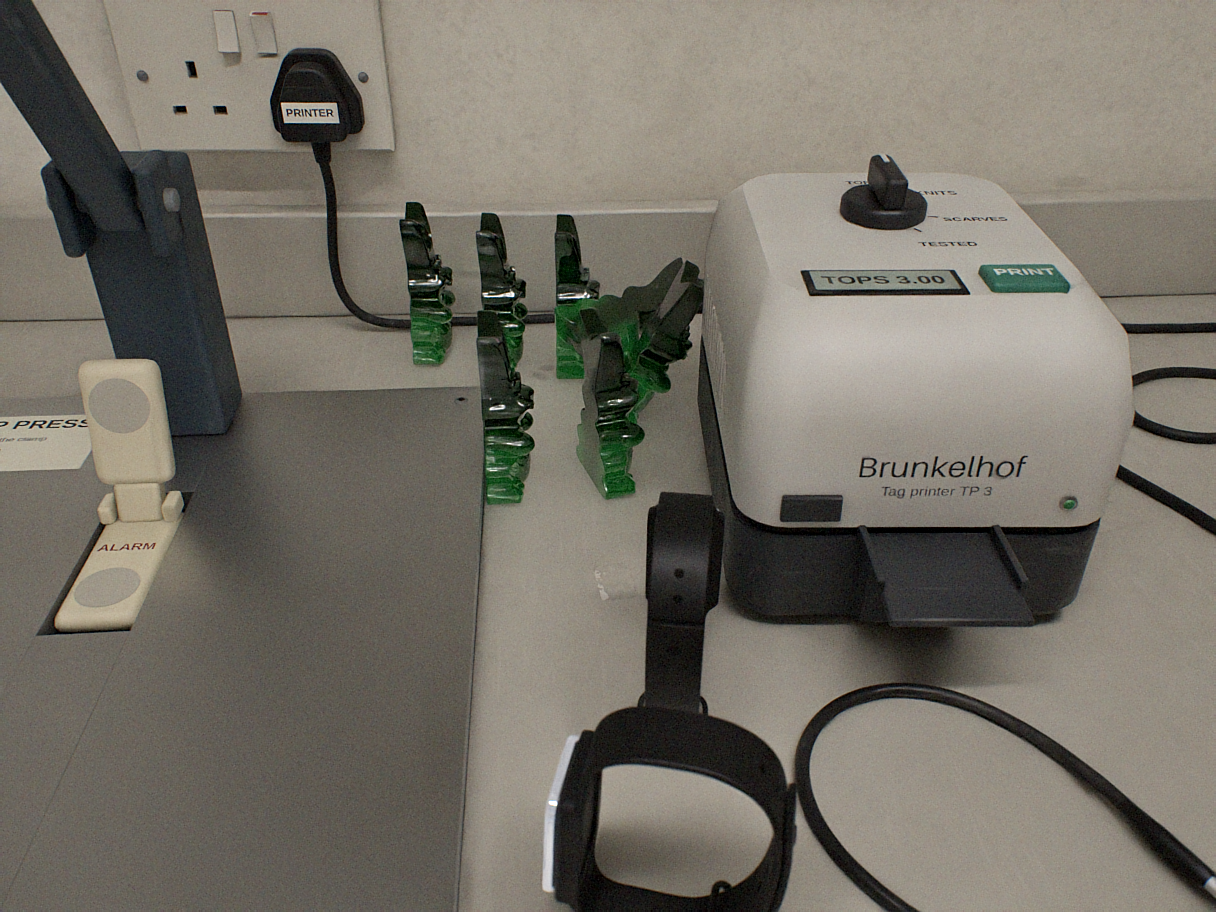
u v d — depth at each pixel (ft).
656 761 0.934
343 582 1.479
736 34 2.091
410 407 1.871
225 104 2.027
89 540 1.553
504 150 2.180
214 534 1.566
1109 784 1.240
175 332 1.675
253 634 1.393
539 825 1.214
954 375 1.295
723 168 2.235
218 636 1.389
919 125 2.218
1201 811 1.246
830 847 1.177
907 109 2.198
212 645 1.376
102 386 1.517
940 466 1.331
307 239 2.178
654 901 1.126
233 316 2.259
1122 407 1.316
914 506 1.365
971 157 2.265
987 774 1.283
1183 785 1.276
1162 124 2.259
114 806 1.171
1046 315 1.327
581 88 2.124
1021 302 1.337
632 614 1.507
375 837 1.138
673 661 1.208
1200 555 1.637
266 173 2.171
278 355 2.132
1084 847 1.202
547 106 2.138
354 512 1.614
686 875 1.163
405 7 2.021
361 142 2.082
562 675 1.407
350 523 1.591
